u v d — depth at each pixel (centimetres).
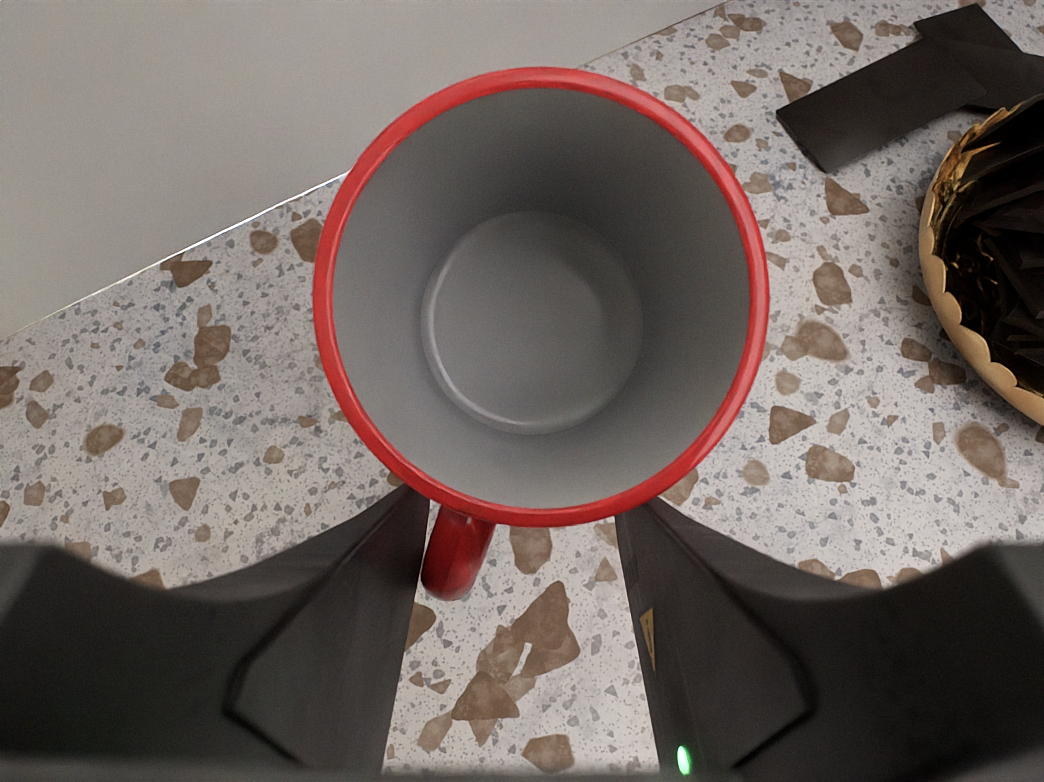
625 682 29.3
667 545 10.0
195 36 27.8
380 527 10.2
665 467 10.2
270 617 6.3
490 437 16.9
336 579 8.1
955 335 32.2
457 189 13.9
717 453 33.3
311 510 32.4
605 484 11.0
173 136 31.4
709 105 42.1
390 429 10.7
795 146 40.7
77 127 28.3
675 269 14.0
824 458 33.1
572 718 28.8
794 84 42.7
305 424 34.2
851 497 32.3
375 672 10.3
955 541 31.4
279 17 29.2
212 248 38.4
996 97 40.3
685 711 9.3
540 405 19.1
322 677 7.7
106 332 36.4
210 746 5.2
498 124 11.0
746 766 7.1
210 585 7.0
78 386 35.2
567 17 38.9
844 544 31.5
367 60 33.9
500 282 18.8
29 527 32.3
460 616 30.5
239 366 35.5
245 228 38.9
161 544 31.9
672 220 12.6
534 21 37.8
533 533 31.9
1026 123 33.1
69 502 32.7
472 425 17.4
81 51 25.7
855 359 35.1
